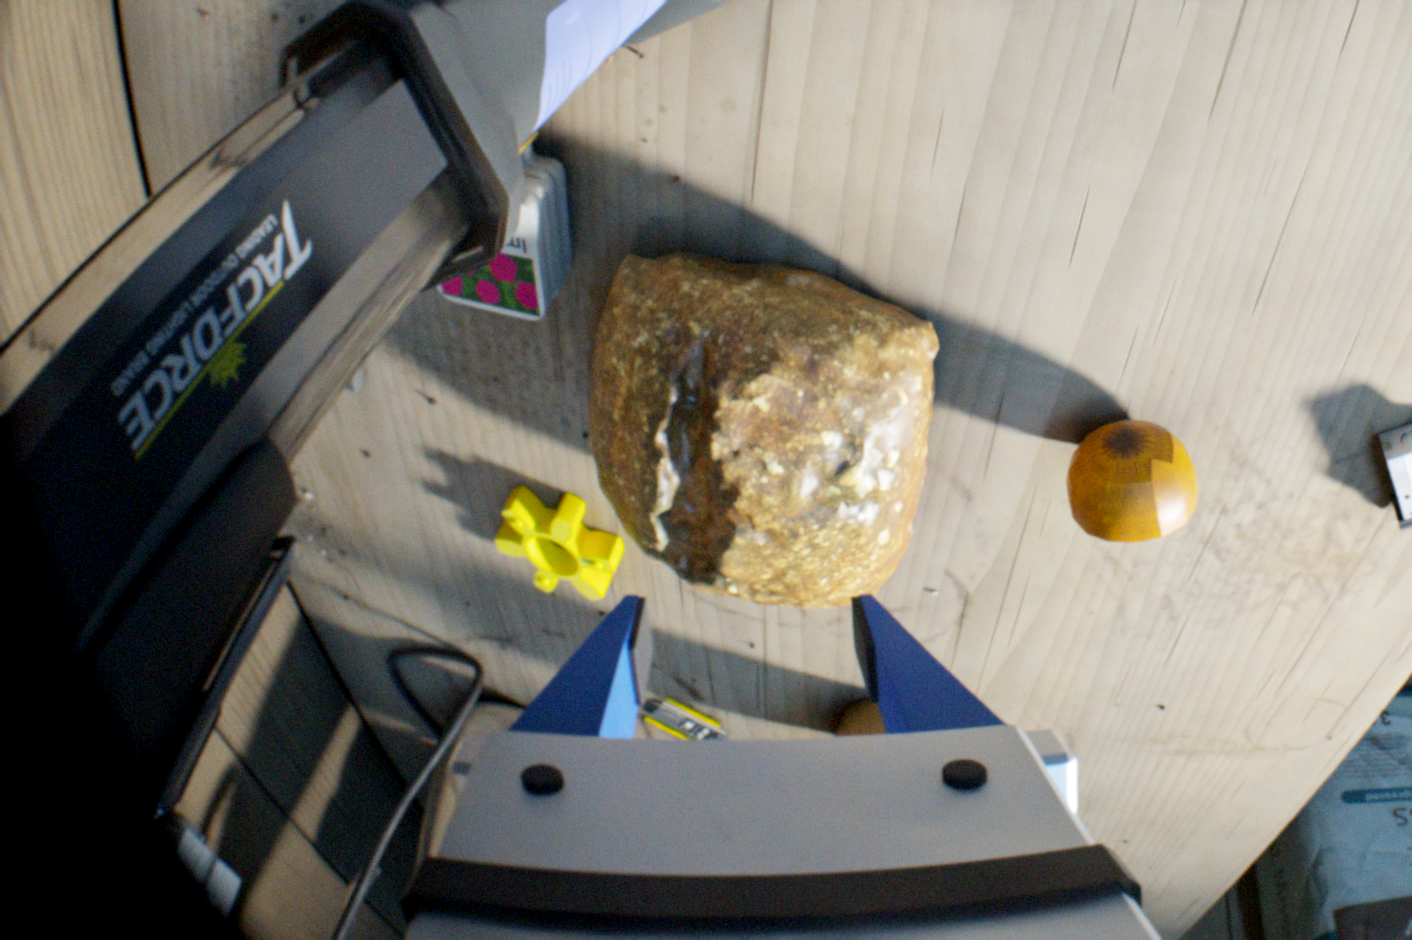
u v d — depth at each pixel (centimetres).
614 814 9.6
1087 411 44.1
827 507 36.3
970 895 8.9
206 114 34.8
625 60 35.3
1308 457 46.1
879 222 39.1
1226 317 41.9
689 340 34.6
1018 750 12.7
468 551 49.1
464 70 17.2
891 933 8.3
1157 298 41.3
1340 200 39.4
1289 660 54.3
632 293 35.4
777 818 10.3
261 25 33.1
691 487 35.4
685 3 30.1
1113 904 9.1
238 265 11.1
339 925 33.4
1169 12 35.5
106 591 7.0
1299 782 62.3
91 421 7.6
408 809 68.2
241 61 33.7
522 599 51.2
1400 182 39.2
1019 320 41.6
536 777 9.7
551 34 21.6
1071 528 47.8
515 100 19.7
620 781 10.4
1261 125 37.8
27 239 26.4
